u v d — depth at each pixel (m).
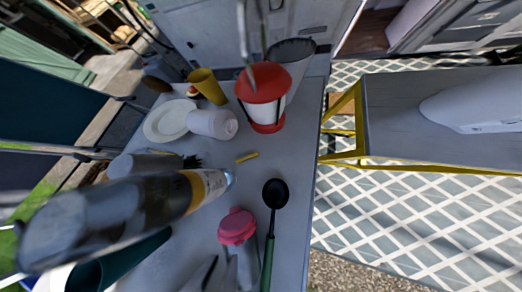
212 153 0.300
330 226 0.709
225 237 0.159
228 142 0.301
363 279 0.603
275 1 0.818
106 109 1.887
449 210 0.622
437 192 0.658
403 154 0.249
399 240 0.623
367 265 0.616
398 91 0.301
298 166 0.240
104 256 0.157
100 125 1.747
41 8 2.390
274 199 0.222
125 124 1.609
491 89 0.189
